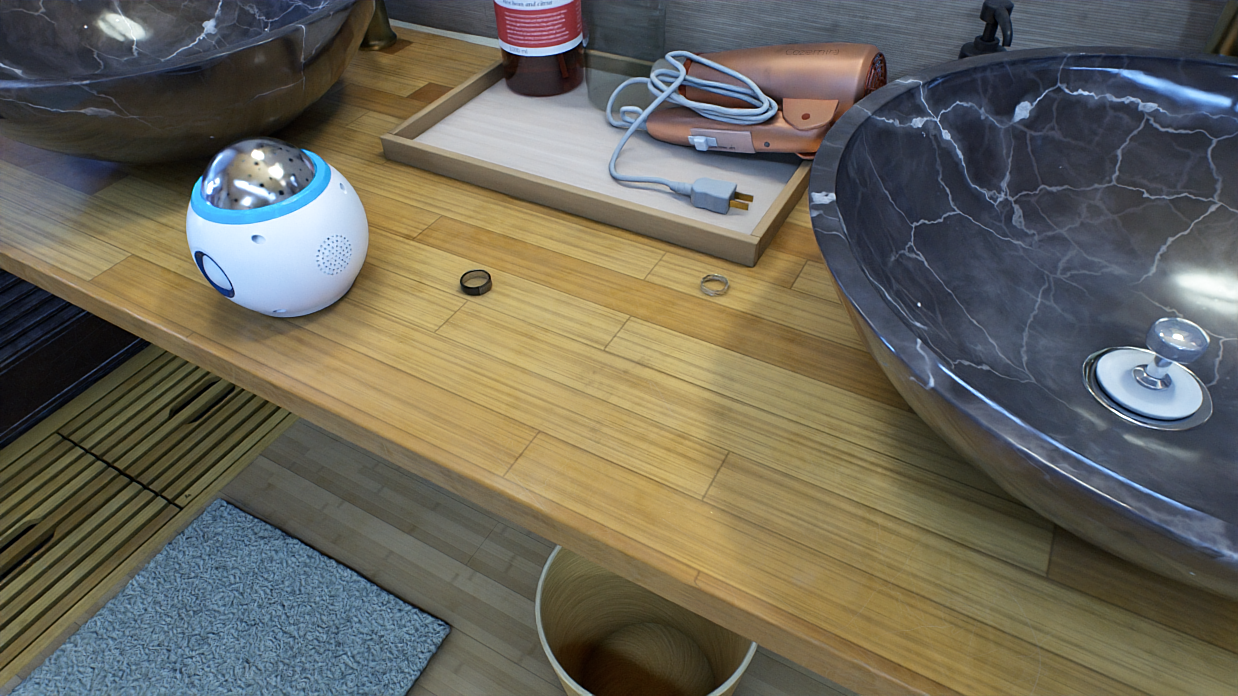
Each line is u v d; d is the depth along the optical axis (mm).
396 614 1170
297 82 627
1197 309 471
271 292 505
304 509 1336
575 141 710
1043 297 484
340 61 667
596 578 1045
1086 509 267
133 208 663
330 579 1219
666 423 464
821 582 384
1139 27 577
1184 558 253
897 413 463
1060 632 361
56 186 695
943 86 489
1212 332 461
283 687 1101
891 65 686
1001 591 377
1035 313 477
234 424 1488
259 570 1241
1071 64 504
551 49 743
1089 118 509
